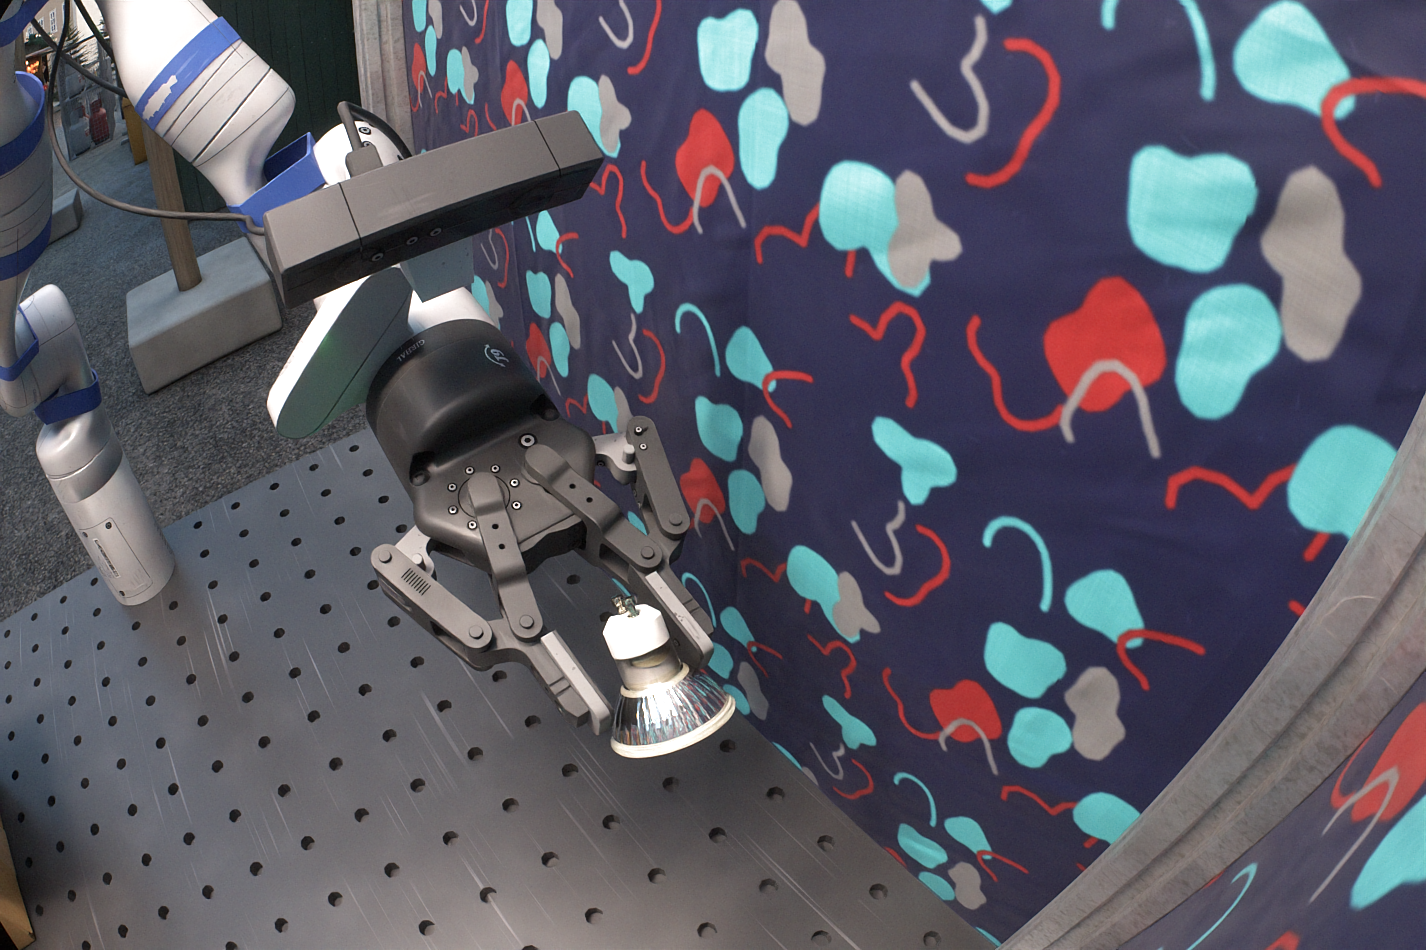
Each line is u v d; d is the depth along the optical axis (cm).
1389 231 13.7
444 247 26.9
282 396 28.4
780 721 53.4
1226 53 15.4
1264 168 16.2
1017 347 26.2
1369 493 16.9
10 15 18.3
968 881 42.6
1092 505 26.1
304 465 78.6
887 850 49.2
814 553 41.6
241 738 52.3
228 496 74.2
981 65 22.1
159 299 225.5
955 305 27.6
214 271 239.5
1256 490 20.4
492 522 29.2
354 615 63.5
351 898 43.7
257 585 65.0
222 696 55.0
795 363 36.4
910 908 46.0
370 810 49.4
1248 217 17.3
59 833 40.2
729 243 36.4
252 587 64.8
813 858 49.2
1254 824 19.5
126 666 55.4
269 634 60.8
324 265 22.2
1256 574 21.3
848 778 49.1
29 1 19.4
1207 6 15.1
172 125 29.6
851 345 32.9
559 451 32.5
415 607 27.6
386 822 48.9
